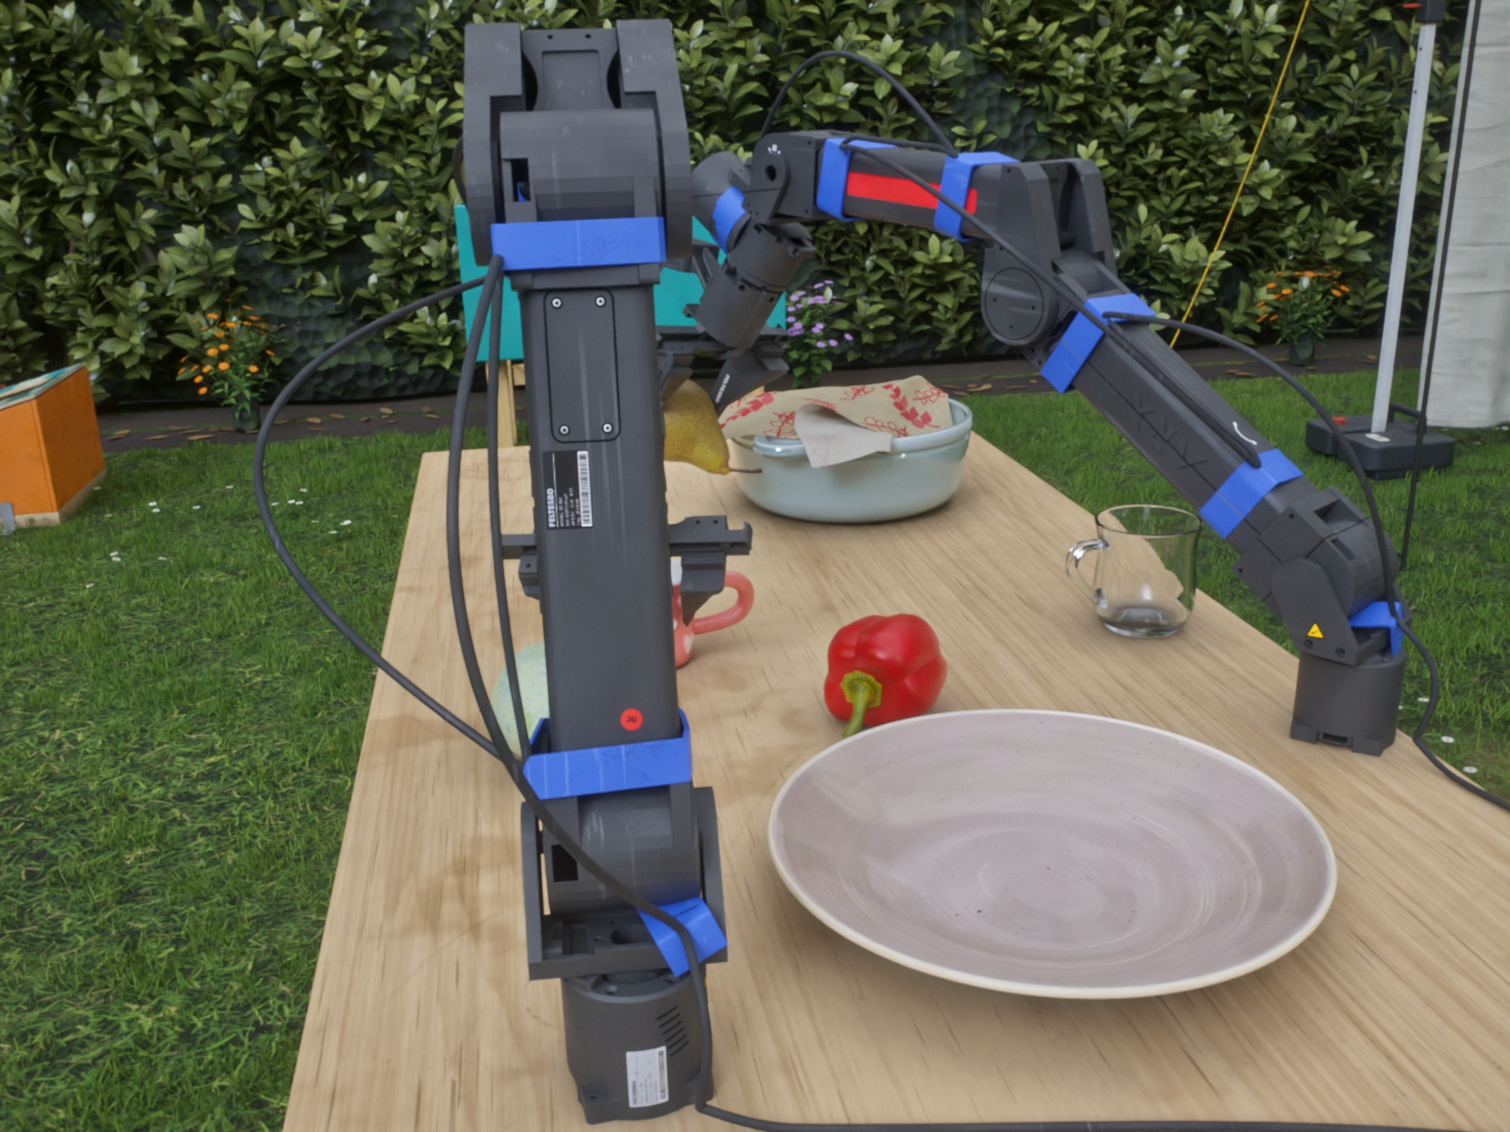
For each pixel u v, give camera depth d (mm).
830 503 1308
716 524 931
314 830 2002
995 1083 584
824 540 1293
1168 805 766
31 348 4825
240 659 2648
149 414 4827
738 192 1140
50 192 4605
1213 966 600
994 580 1176
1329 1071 585
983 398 4667
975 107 4903
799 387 4718
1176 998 635
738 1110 573
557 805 547
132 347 4614
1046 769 807
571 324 531
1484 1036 604
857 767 791
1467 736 2200
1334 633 831
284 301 4729
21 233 4513
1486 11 3356
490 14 4561
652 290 538
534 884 558
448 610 1143
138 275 4607
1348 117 5215
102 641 2757
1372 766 842
